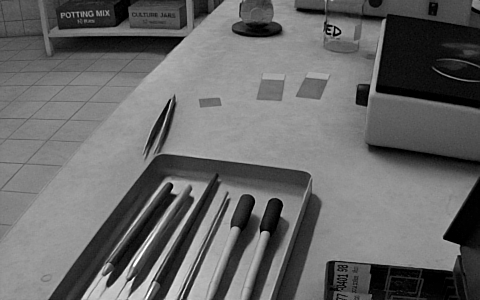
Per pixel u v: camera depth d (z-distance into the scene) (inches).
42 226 15.44
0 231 64.74
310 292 13.74
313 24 30.21
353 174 17.86
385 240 15.37
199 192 16.73
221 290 13.63
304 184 16.89
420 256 14.91
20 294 13.37
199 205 15.73
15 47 118.13
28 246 14.76
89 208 16.11
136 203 16.17
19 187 72.03
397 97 17.50
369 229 15.71
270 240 15.11
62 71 104.19
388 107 17.73
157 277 13.37
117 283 13.70
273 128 20.06
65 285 12.98
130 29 107.19
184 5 105.17
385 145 18.76
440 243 15.37
